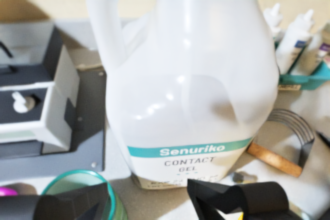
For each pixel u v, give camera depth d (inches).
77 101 14.58
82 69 16.13
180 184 11.96
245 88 5.63
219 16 4.48
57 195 3.31
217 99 5.72
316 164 16.03
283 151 15.98
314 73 20.02
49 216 2.40
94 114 14.33
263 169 14.95
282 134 16.72
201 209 4.60
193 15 4.45
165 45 5.20
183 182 11.69
